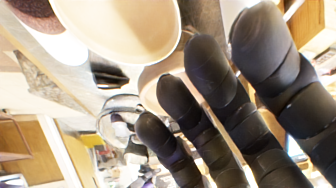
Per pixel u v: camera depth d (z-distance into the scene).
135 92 0.543
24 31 0.268
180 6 0.282
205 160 0.123
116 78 0.426
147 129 0.097
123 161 5.146
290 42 0.053
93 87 0.464
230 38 0.059
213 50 0.069
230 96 0.086
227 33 0.268
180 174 0.121
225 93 0.083
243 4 0.237
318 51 0.697
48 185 2.394
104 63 0.379
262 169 0.091
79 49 0.264
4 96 1.729
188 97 0.094
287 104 0.068
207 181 0.139
